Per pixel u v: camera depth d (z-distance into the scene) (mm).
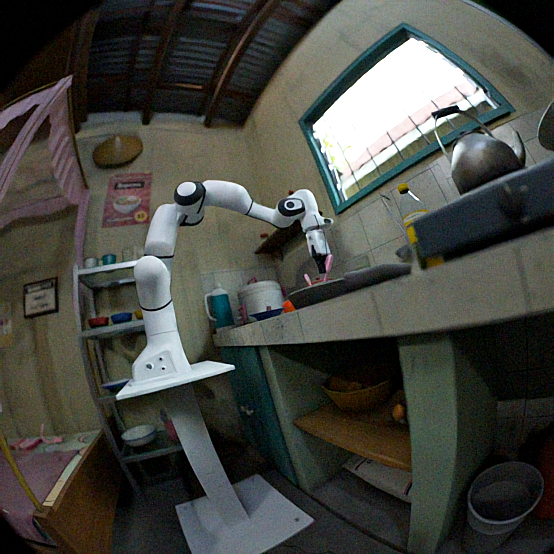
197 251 1343
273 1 367
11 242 565
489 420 403
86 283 824
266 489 761
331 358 844
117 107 1030
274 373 707
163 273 582
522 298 134
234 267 1464
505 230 182
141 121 1189
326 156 1074
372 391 593
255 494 731
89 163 941
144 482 796
